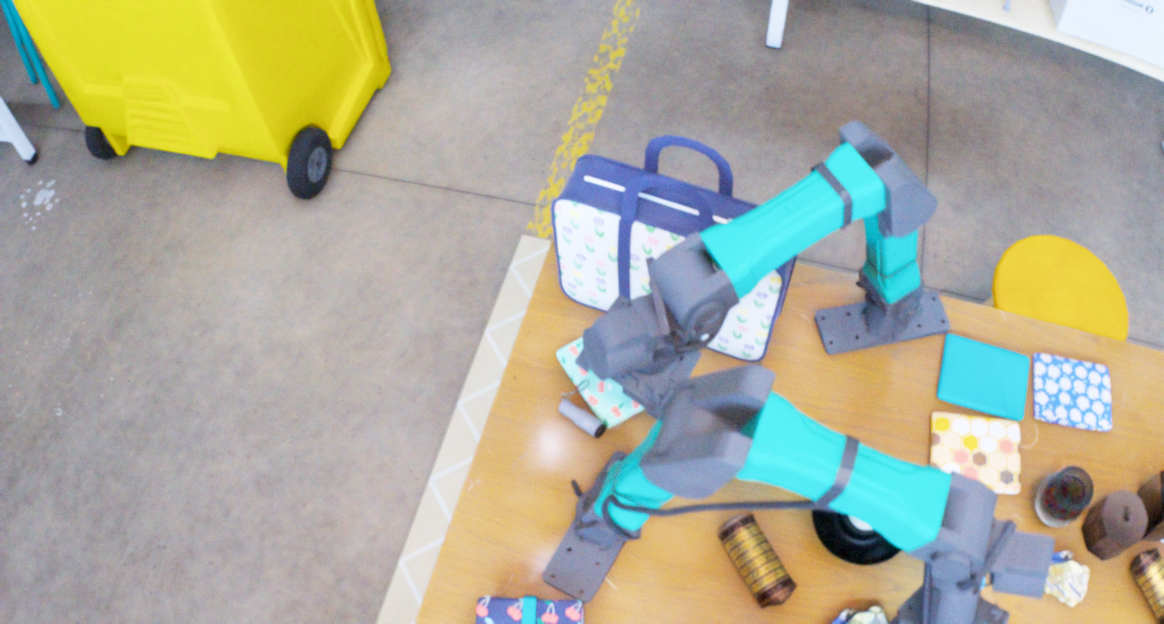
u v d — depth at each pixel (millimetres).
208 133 2214
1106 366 1175
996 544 715
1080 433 1125
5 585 1852
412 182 2409
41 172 2570
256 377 2124
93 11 1891
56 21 1963
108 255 2360
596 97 2533
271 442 2032
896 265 1021
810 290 1273
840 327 1227
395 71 2647
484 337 2139
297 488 1969
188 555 1893
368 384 2097
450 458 1984
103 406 2105
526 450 1173
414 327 2171
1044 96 2479
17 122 2724
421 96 2581
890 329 1191
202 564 1881
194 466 2008
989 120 2429
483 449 1177
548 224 2306
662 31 2670
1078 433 1125
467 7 2785
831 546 1045
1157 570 957
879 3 2715
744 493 1124
